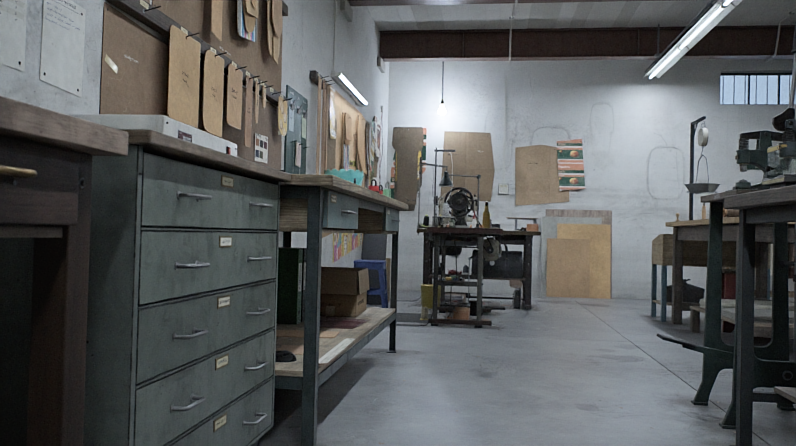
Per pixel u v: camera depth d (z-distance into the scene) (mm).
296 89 4484
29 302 1267
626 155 8094
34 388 1063
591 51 7435
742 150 2723
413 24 7413
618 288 8073
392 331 4039
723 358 2729
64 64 2041
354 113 6361
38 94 1933
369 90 7161
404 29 7602
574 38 7461
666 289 5851
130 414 1240
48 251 1065
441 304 5561
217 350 1652
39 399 1061
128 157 1248
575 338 4747
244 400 1827
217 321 1631
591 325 5482
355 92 6072
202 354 1549
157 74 2605
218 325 1638
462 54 7551
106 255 1249
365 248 6823
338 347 2560
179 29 2664
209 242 1574
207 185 1555
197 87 2838
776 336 2873
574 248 8082
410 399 2875
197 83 2838
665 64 7193
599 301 7606
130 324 1240
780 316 2873
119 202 1248
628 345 4493
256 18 3534
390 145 8464
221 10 3075
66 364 1063
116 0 2253
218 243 1626
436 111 8399
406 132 8416
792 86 2139
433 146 8395
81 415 1106
